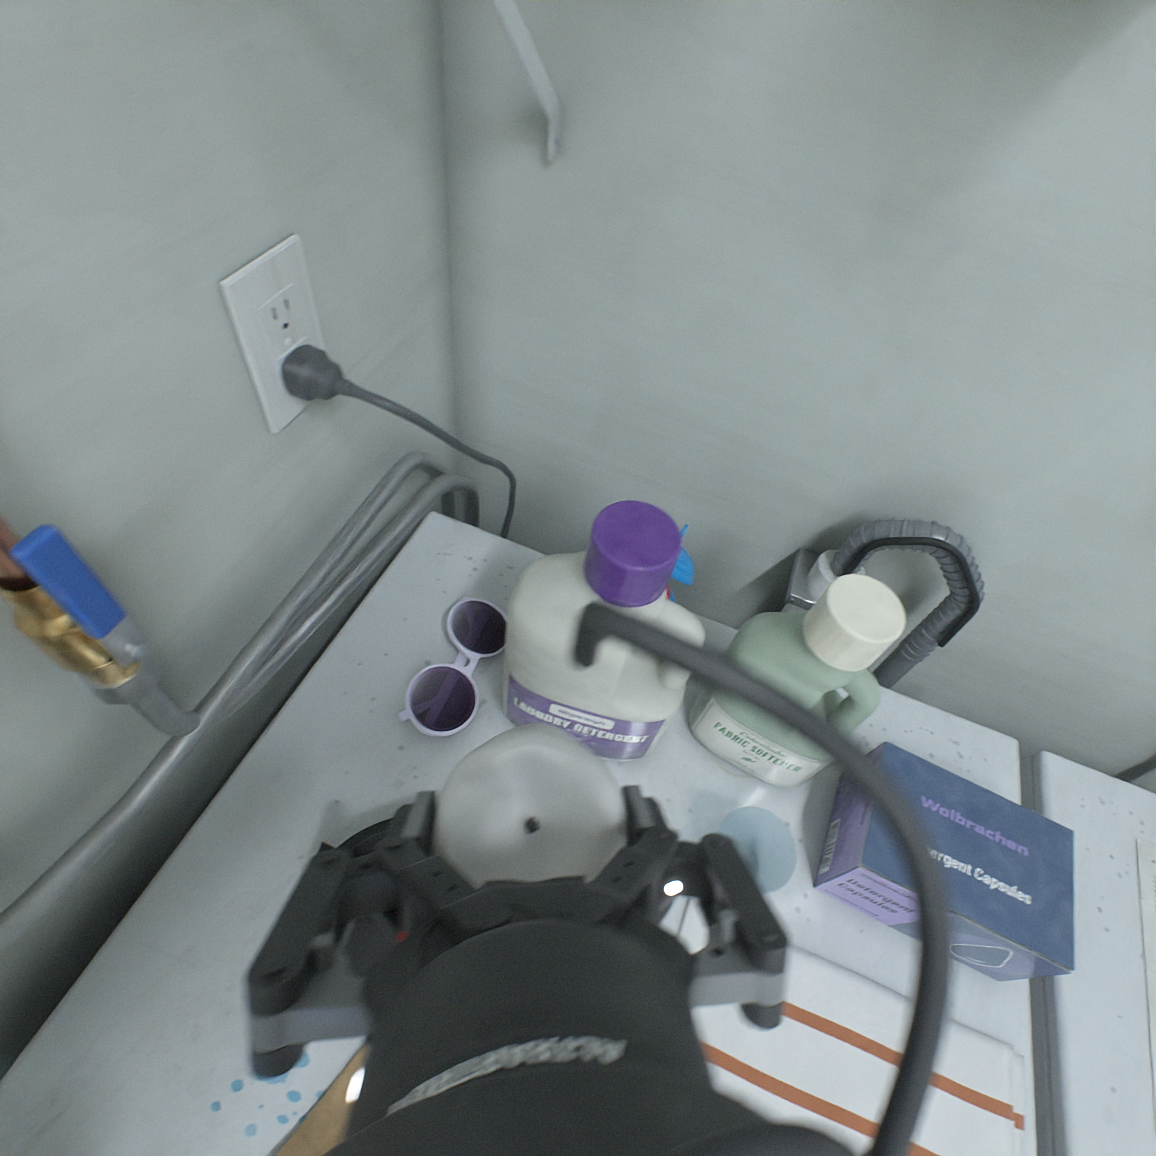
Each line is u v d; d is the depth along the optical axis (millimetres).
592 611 101
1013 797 643
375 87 429
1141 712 777
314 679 573
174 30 293
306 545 559
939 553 610
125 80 281
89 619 289
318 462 529
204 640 476
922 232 473
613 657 438
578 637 112
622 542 387
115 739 427
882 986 518
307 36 362
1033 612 712
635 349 621
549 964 125
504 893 189
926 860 100
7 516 304
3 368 278
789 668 474
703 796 582
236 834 493
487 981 122
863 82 419
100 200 290
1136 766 857
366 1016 155
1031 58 387
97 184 286
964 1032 510
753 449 666
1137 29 365
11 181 256
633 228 536
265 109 354
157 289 333
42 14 245
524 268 594
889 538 612
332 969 165
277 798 513
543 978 121
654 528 398
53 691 366
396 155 476
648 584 391
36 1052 404
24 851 390
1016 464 587
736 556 795
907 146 437
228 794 508
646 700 500
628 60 450
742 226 508
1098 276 459
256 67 339
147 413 356
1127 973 565
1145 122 392
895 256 490
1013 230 454
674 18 425
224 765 567
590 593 419
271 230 390
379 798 528
